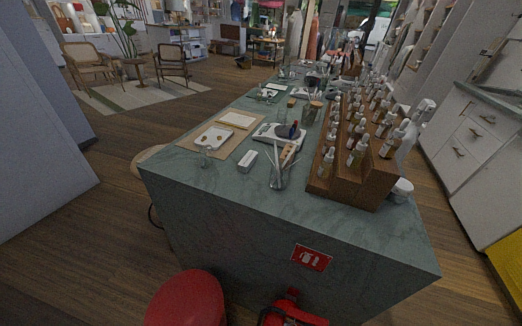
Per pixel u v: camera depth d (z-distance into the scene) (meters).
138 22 5.595
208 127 0.810
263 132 0.765
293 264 0.590
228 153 0.673
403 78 4.098
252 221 0.533
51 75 1.670
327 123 0.876
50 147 1.310
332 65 1.873
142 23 5.711
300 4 8.740
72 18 4.391
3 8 1.346
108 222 1.401
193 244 0.788
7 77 1.054
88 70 3.067
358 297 0.566
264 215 0.496
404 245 0.449
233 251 0.690
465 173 1.740
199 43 6.071
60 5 4.303
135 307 1.025
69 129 1.899
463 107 2.013
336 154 0.610
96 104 2.920
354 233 0.463
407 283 0.450
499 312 1.160
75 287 1.072
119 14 5.455
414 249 0.443
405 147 0.593
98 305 1.018
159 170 0.578
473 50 2.685
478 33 2.579
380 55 6.937
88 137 2.077
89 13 4.519
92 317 0.977
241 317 1.031
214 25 7.101
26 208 1.282
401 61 4.653
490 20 2.480
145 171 0.584
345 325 0.715
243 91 4.048
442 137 2.204
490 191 1.468
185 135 0.750
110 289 1.079
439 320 1.100
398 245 0.448
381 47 6.982
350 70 1.680
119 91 3.419
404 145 0.591
